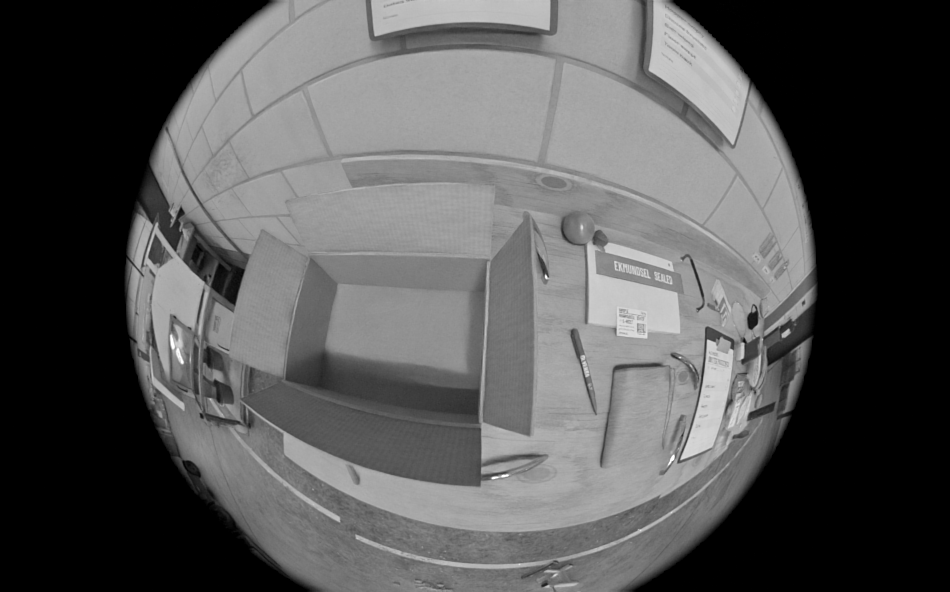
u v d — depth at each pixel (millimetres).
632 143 264
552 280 395
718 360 298
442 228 266
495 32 159
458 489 263
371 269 337
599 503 223
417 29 143
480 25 137
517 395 172
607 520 701
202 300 770
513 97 261
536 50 177
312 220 258
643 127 227
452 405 317
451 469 145
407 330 362
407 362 342
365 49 178
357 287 391
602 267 389
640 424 268
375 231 272
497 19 124
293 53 118
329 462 267
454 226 263
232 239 916
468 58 208
